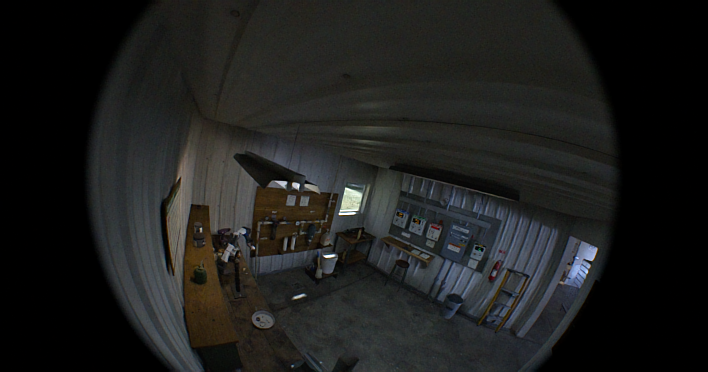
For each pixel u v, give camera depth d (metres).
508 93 0.180
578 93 0.073
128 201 0.141
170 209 0.475
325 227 3.360
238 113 0.956
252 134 2.089
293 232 2.840
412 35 0.155
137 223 0.189
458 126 0.377
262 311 1.041
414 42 0.166
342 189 3.501
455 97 0.260
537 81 0.112
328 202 3.286
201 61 0.264
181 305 0.457
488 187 1.100
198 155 1.602
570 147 0.180
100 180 0.067
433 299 2.682
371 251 4.019
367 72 0.274
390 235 3.746
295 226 2.849
